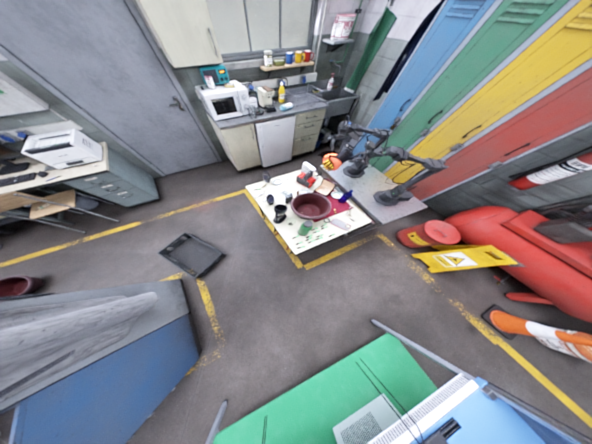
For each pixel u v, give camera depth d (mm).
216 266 1606
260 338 1282
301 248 996
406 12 1313
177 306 1264
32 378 470
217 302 1426
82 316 580
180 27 1045
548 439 508
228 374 1164
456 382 627
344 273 1571
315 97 1780
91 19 1006
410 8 1284
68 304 690
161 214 1964
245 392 1113
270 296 1454
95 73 1212
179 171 2394
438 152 1284
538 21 713
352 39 1564
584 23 644
